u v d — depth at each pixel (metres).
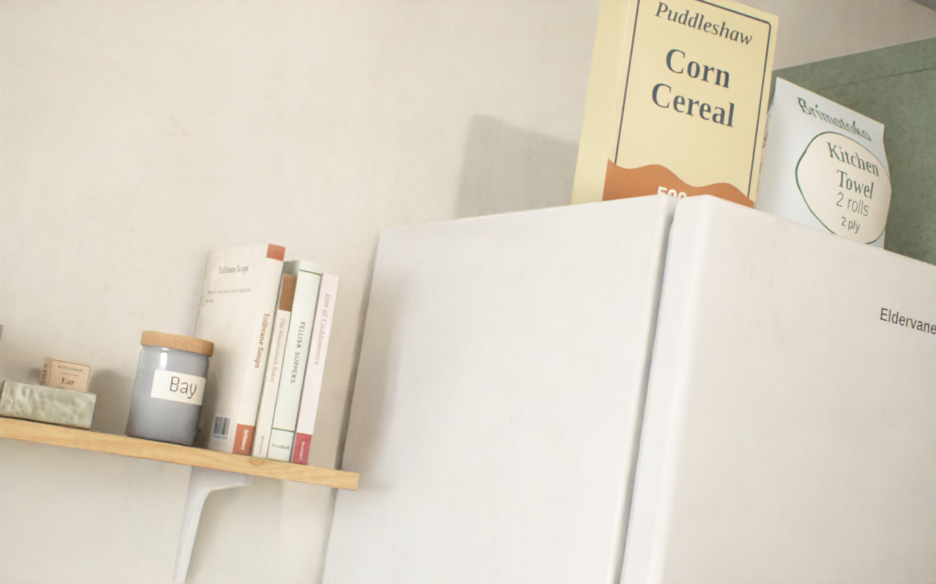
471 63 2.065
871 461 1.528
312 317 1.711
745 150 1.707
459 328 1.741
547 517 1.525
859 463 1.518
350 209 1.958
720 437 1.418
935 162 1.985
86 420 1.601
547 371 1.577
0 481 1.705
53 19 1.752
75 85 1.764
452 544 1.663
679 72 1.675
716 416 1.416
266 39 1.899
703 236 1.416
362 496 1.854
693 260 1.416
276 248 1.690
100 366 1.772
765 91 1.723
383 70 1.990
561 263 1.595
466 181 2.056
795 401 1.472
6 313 1.714
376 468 1.838
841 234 1.800
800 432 1.474
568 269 1.582
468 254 1.757
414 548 1.728
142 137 1.808
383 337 1.890
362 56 1.974
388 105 1.993
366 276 1.969
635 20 1.655
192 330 1.836
